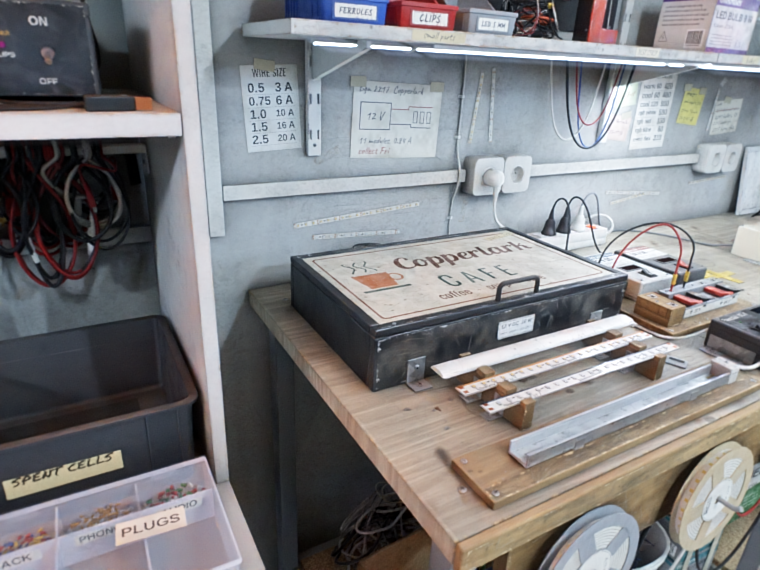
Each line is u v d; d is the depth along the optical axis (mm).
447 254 1022
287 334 902
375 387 751
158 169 733
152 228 904
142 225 926
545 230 1356
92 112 503
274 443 1194
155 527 577
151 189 834
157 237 862
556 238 1350
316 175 1058
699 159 1640
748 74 1638
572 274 950
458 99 1157
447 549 538
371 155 1100
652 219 1661
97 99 503
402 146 1129
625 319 909
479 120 1204
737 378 809
